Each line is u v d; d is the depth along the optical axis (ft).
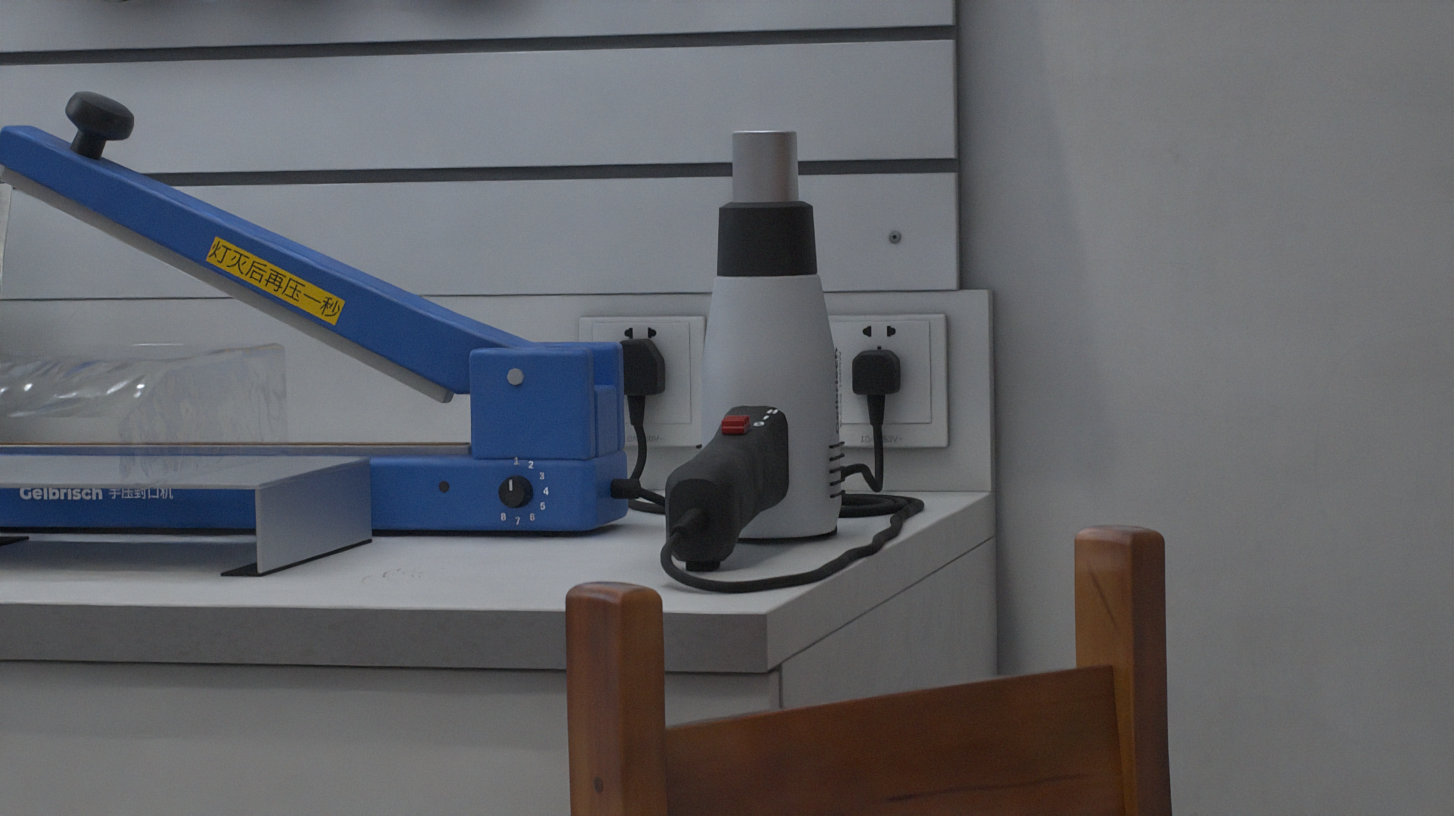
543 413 6.848
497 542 6.802
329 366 7.964
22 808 6.105
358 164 7.906
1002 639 7.694
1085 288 7.595
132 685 6.038
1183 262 7.539
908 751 5.496
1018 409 7.650
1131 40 7.533
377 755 5.936
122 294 8.069
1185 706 7.606
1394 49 7.399
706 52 7.690
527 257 7.824
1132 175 7.553
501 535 6.927
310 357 7.974
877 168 7.649
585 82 7.763
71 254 8.093
